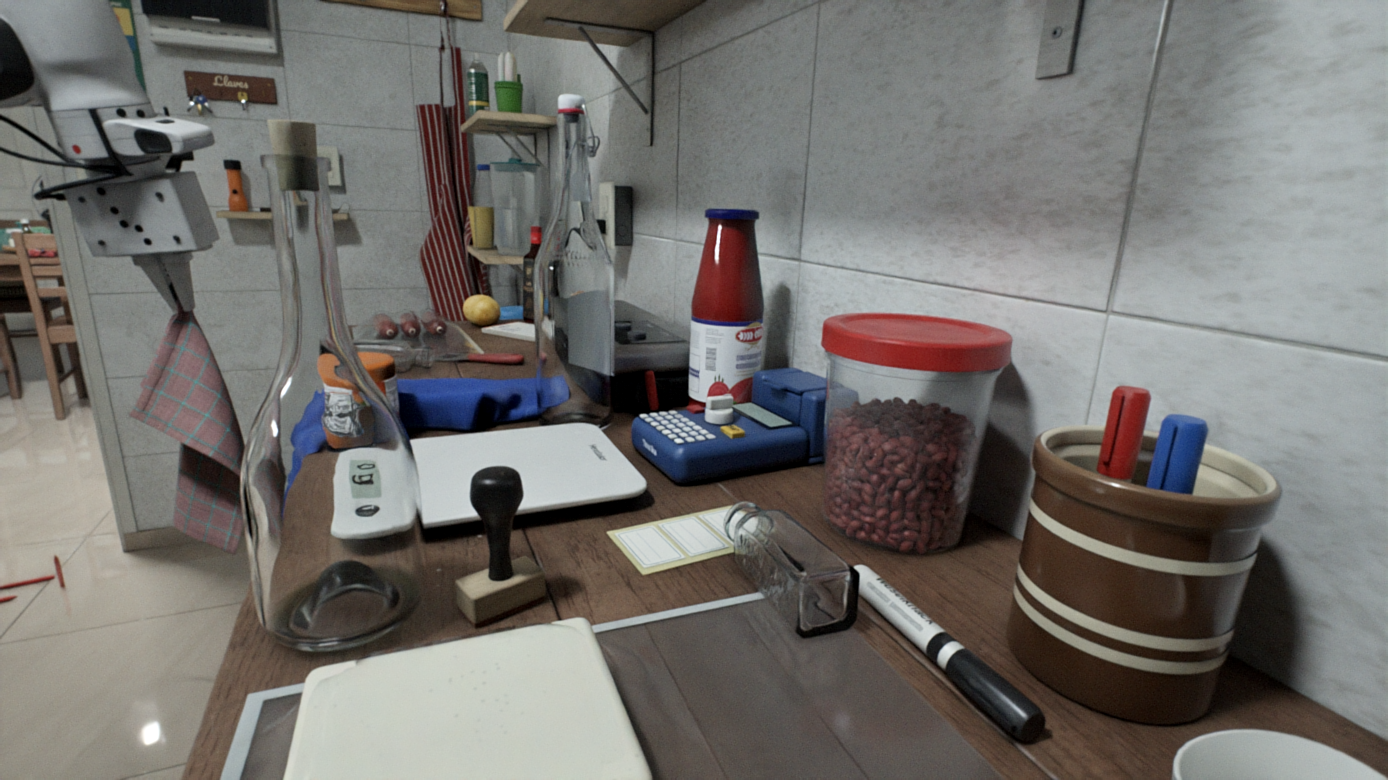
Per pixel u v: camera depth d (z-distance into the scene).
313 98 2.029
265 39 1.898
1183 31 0.365
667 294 1.085
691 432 0.577
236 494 0.861
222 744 0.285
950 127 0.520
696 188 0.952
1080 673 0.320
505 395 0.703
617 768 0.237
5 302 3.884
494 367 0.926
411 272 2.261
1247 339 0.349
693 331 0.703
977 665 0.324
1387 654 0.308
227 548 0.877
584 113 0.616
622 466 0.550
